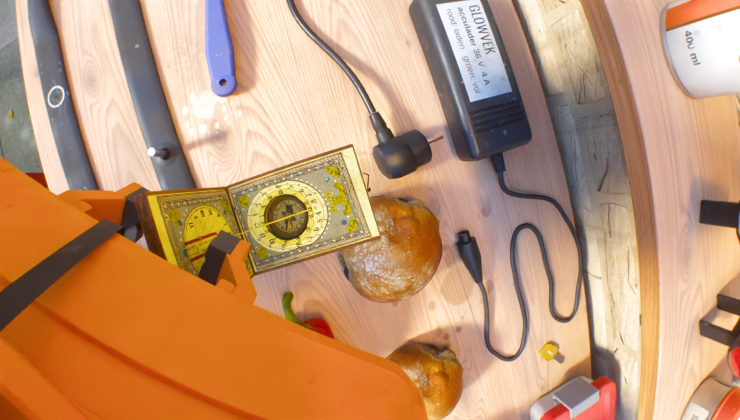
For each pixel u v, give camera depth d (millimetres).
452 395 325
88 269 69
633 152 165
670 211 166
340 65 308
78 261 63
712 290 193
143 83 271
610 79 161
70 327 56
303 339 96
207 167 301
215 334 79
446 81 309
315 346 96
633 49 148
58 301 57
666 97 157
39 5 220
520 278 395
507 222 382
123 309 68
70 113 254
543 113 380
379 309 357
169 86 282
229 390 68
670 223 167
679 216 169
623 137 168
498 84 314
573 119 381
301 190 188
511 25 359
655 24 151
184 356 69
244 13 291
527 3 363
